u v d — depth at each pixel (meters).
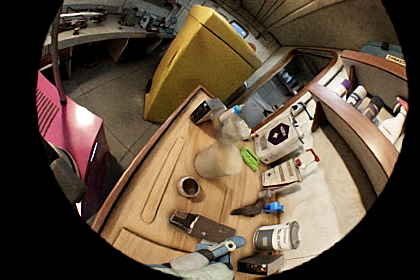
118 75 1.091
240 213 0.207
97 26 0.508
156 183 0.162
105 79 0.894
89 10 0.386
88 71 0.702
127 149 0.730
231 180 0.304
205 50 0.782
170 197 0.160
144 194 0.128
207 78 1.007
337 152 0.281
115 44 1.005
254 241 0.134
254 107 1.992
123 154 0.669
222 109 0.425
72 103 0.204
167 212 0.128
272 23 1.449
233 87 1.265
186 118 0.369
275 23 1.318
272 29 1.529
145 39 1.689
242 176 0.347
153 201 0.127
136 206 0.098
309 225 0.137
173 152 0.247
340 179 0.190
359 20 0.200
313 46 0.961
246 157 0.424
